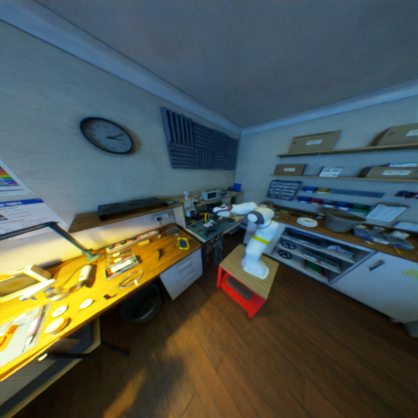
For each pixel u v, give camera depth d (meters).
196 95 0.859
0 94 0.438
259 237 0.647
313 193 1.297
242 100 0.909
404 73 0.640
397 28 0.443
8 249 0.589
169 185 1.124
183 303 0.985
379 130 0.864
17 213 0.566
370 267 0.833
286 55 0.553
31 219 0.604
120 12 0.412
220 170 1.625
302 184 1.336
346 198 1.128
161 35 0.480
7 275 0.518
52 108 0.525
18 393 0.411
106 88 0.614
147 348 0.733
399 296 0.791
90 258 0.776
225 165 1.626
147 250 0.876
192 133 1.070
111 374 0.638
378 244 0.817
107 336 0.782
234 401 0.569
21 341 0.404
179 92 0.821
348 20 0.422
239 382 0.620
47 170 0.581
